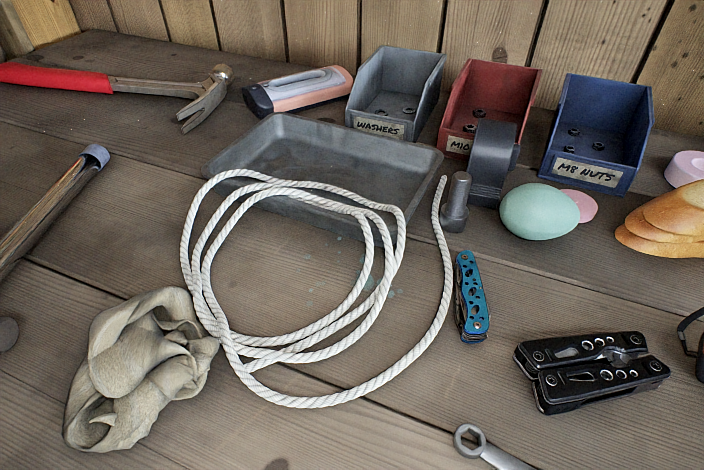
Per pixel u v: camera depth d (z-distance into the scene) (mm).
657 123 637
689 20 549
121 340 315
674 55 578
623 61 605
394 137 584
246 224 474
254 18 789
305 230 467
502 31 641
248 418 316
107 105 680
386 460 295
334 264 430
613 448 301
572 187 526
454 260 435
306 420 315
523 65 659
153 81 688
